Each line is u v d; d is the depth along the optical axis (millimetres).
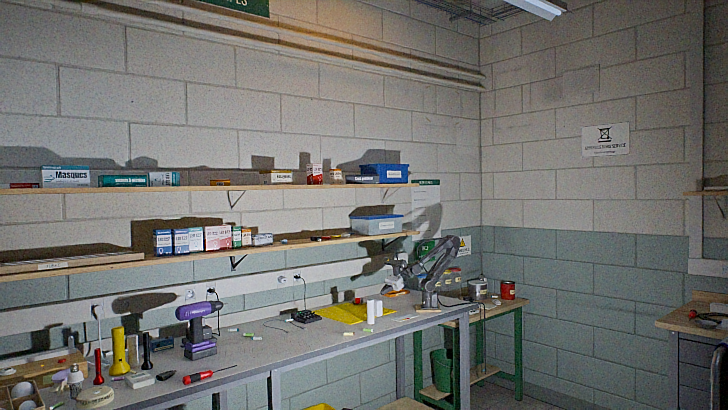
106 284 1994
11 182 1779
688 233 2651
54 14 1858
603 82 2968
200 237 2111
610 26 2921
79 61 1916
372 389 2995
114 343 1735
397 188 3109
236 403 2389
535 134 3339
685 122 2639
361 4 2882
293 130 2583
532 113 3349
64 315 1850
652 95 2759
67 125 1894
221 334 2202
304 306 2625
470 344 3654
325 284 2741
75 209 1916
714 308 2384
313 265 2644
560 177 3210
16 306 1795
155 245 2008
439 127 3374
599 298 3046
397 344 3085
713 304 2388
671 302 2732
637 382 2892
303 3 2610
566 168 3179
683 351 2200
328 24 2722
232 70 2346
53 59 1858
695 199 2588
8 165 1773
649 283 2817
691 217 2607
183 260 1986
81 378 1543
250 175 2419
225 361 1848
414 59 3118
